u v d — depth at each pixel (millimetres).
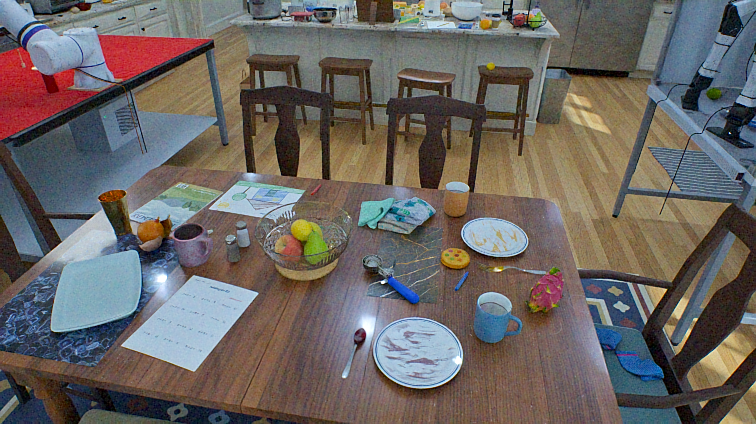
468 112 1952
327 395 1001
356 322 1183
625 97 5043
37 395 1247
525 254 1426
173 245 1448
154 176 1831
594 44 5425
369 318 1195
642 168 3602
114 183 2857
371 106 4035
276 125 4267
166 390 1006
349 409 973
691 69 2504
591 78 5627
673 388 1363
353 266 1372
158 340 1121
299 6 3887
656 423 1260
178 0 6518
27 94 2398
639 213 3048
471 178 2044
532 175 3484
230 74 5627
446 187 1590
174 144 3347
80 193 2752
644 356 1458
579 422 949
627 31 5291
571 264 1386
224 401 985
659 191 2862
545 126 4304
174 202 1657
